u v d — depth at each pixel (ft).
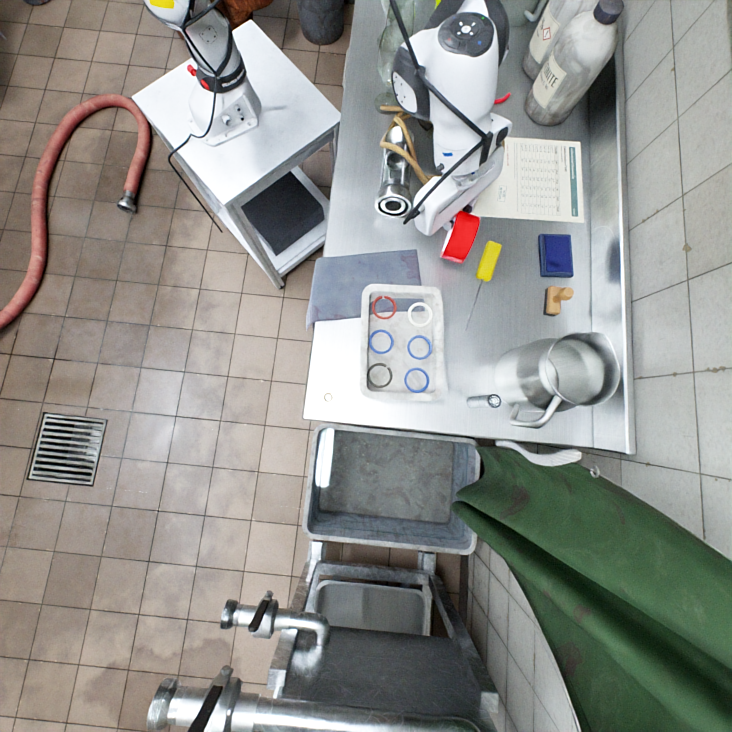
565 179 2.602
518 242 2.516
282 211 4.781
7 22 6.227
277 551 4.810
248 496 4.925
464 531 4.163
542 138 2.664
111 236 5.563
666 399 1.871
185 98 3.341
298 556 4.802
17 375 5.172
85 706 4.472
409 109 1.729
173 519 4.862
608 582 1.711
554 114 2.570
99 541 4.802
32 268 5.273
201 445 5.036
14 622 4.622
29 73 6.054
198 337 5.304
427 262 2.481
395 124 2.668
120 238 5.559
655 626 1.737
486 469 3.869
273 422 5.104
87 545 4.792
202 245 5.557
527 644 2.970
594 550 1.868
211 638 4.621
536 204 2.565
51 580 4.713
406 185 2.372
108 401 5.124
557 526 2.235
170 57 6.145
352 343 2.375
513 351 2.211
